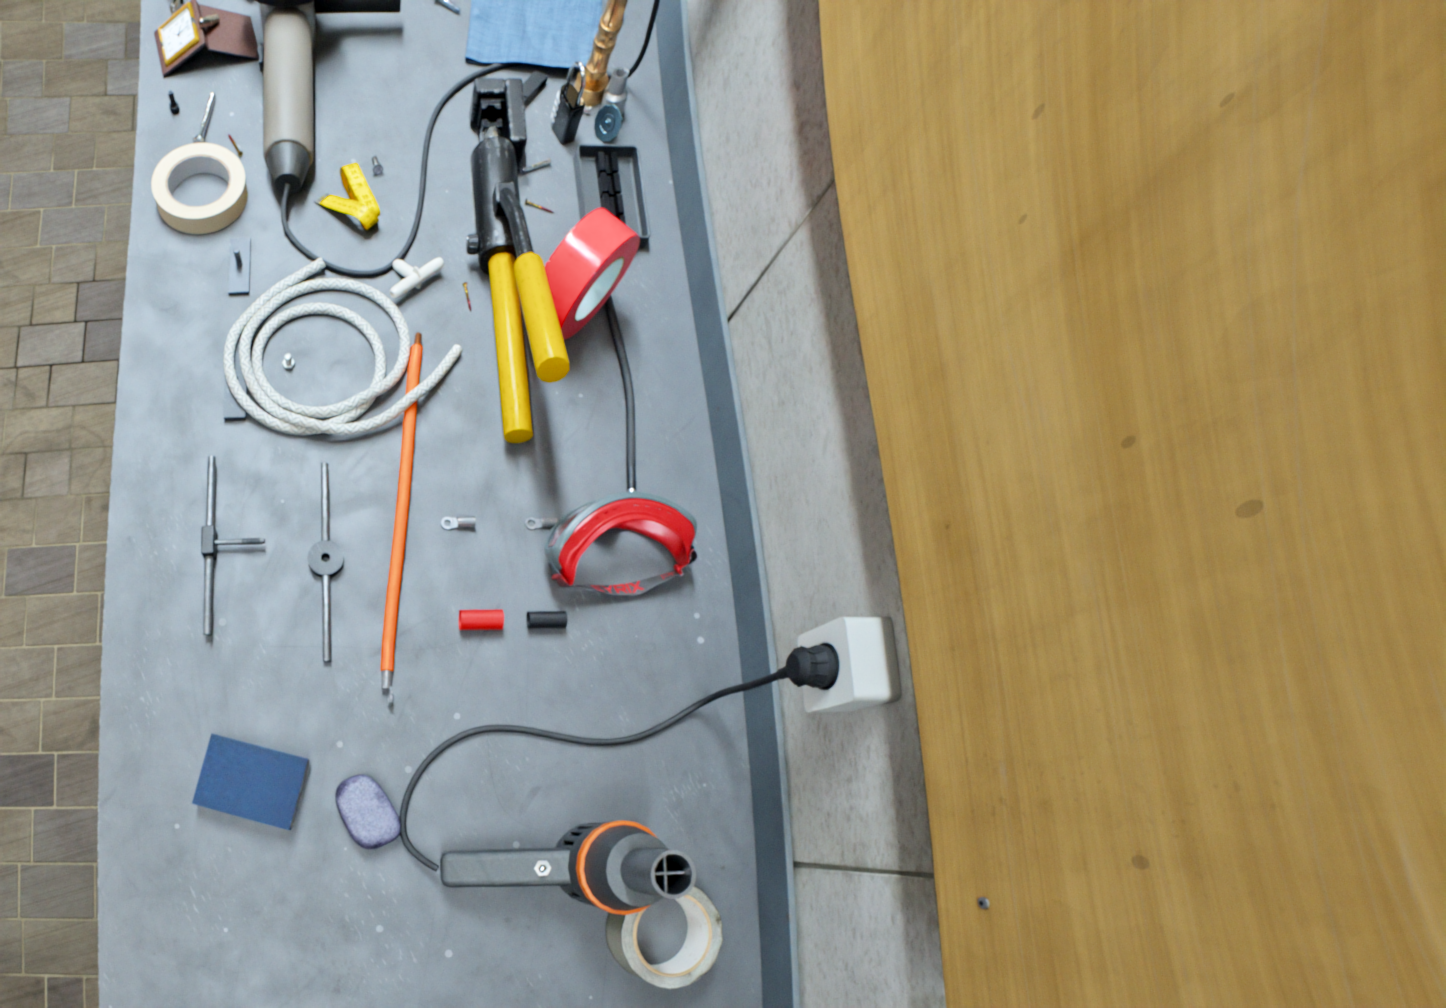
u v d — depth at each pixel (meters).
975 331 0.416
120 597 0.772
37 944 1.577
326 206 0.829
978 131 0.416
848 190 0.517
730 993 0.723
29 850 1.603
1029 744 0.390
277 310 0.818
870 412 0.554
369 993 0.722
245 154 0.848
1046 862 0.381
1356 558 0.273
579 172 0.827
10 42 1.889
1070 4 0.376
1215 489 0.308
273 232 0.832
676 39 0.824
